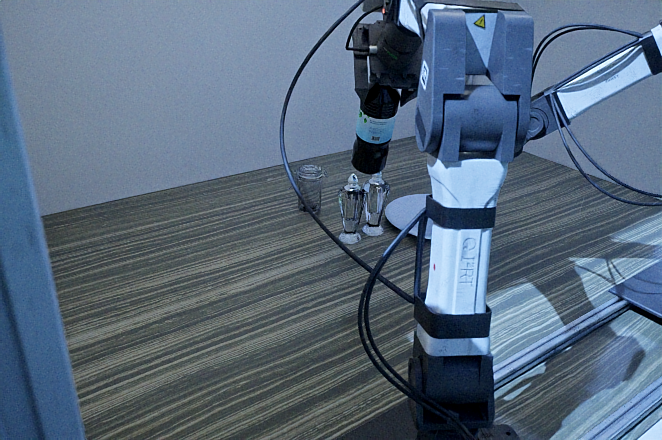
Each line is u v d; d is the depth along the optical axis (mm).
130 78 1214
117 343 858
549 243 1196
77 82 1155
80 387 775
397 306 972
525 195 1413
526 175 1532
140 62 1214
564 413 768
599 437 707
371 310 959
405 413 721
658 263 1085
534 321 950
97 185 1258
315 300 978
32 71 1100
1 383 215
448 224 548
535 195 1416
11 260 192
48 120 1150
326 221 1244
